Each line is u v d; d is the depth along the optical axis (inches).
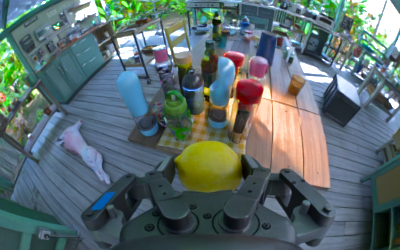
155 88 72.56
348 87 45.42
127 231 2.04
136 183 4.04
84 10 63.61
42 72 48.66
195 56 32.70
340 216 31.81
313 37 79.58
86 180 47.08
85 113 68.63
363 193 33.18
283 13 70.26
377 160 38.67
